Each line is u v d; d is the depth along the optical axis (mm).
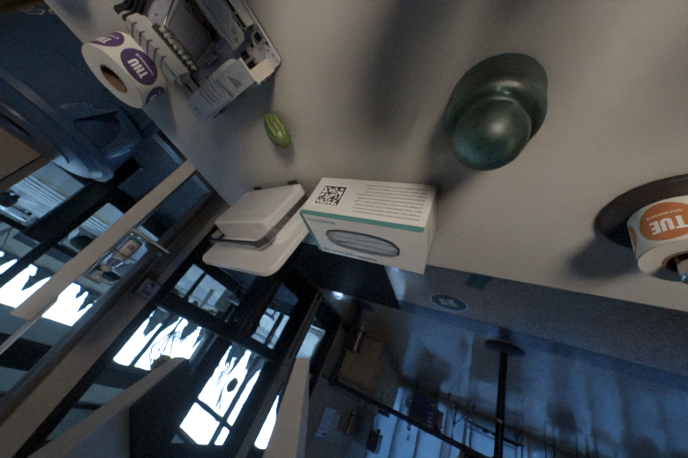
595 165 235
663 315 1290
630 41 168
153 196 942
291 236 400
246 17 253
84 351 1450
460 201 334
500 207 316
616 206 250
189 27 284
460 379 4212
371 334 4334
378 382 4621
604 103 198
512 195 295
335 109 304
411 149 303
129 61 340
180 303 1989
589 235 295
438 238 414
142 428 91
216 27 268
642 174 225
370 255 381
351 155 351
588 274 341
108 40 332
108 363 1630
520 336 2119
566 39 180
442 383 5128
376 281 2449
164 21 296
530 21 180
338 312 4082
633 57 173
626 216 254
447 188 327
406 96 257
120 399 89
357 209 341
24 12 813
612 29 168
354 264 2352
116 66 334
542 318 1771
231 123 403
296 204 424
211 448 2411
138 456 89
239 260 413
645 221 233
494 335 2316
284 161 423
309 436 3853
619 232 270
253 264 383
